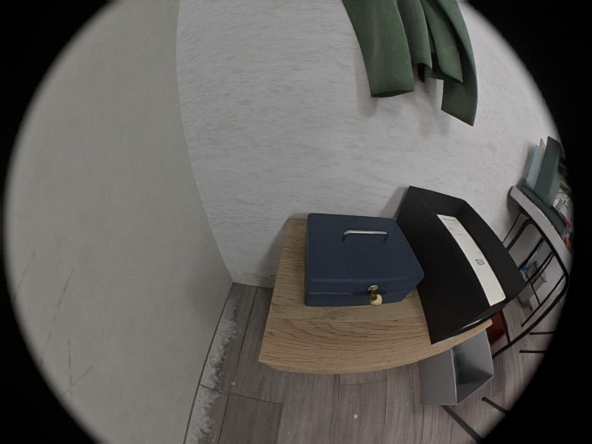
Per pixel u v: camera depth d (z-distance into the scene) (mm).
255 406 346
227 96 288
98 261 152
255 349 535
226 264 704
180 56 201
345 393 375
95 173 133
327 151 352
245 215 508
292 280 308
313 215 322
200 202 492
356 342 207
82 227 119
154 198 297
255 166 401
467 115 122
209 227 562
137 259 253
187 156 390
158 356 255
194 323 451
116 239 198
